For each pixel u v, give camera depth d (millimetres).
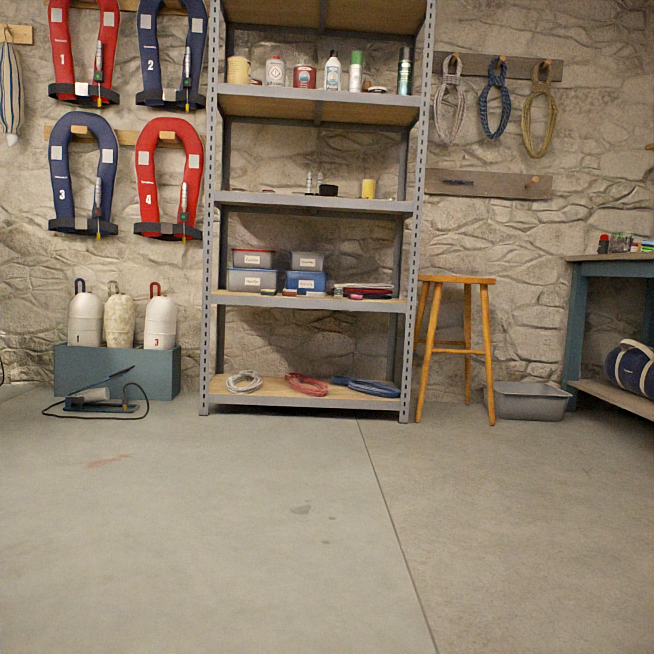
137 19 2548
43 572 1138
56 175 2598
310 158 2714
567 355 2787
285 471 1775
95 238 2710
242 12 2519
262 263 2582
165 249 2730
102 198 2619
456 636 1003
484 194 2748
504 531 1431
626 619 1080
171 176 2694
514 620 1059
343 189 2737
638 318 2873
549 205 2791
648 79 2746
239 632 983
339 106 2440
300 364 2821
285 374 2717
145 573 1154
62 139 2586
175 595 1083
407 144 2724
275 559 1236
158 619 1007
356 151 2720
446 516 1503
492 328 2845
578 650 982
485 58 2679
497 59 2651
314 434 2190
